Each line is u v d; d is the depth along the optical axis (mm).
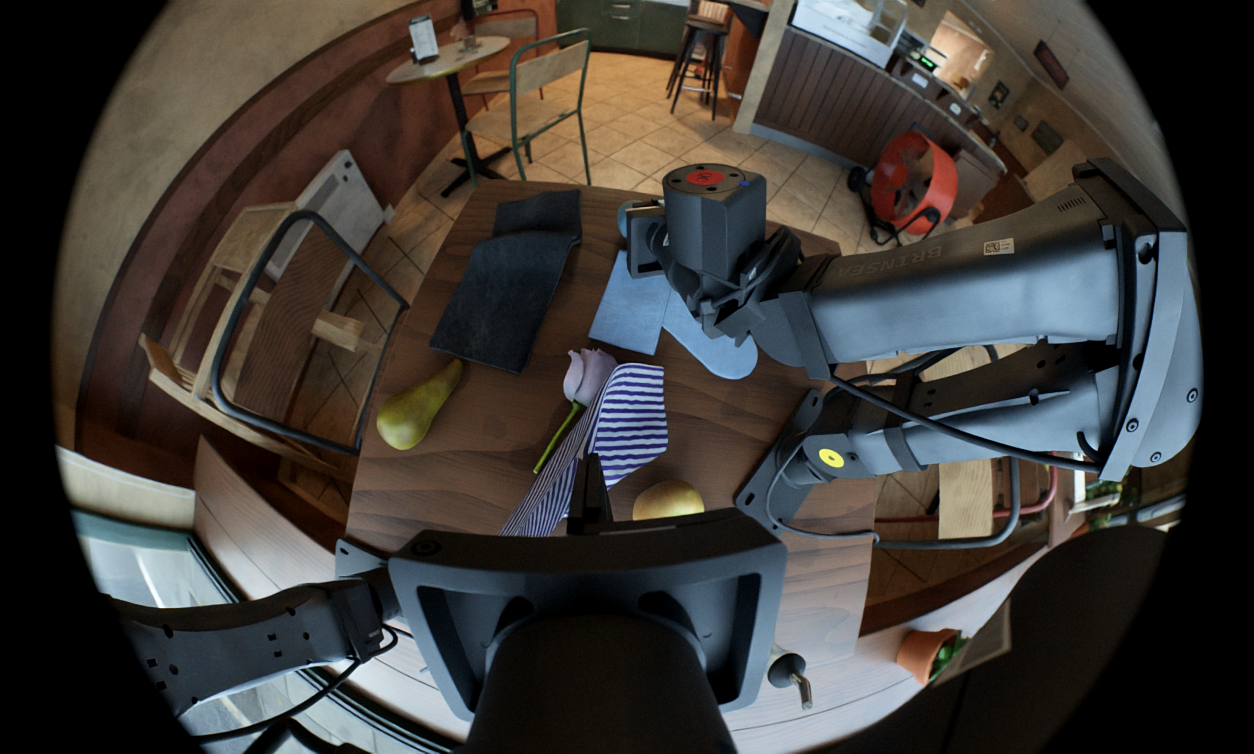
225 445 523
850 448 216
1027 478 340
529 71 777
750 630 63
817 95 1546
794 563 302
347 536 267
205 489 285
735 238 193
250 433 410
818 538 314
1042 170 1005
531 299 401
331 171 804
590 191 508
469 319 392
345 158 848
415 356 371
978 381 120
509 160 1650
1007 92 1217
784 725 264
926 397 160
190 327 324
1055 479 245
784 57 1377
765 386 390
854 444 206
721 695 63
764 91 1655
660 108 2037
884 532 962
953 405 132
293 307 412
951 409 131
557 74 885
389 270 1292
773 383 392
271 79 365
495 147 1710
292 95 493
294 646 74
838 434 219
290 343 410
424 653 53
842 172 1965
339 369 1076
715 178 191
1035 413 72
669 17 2131
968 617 304
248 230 423
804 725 258
